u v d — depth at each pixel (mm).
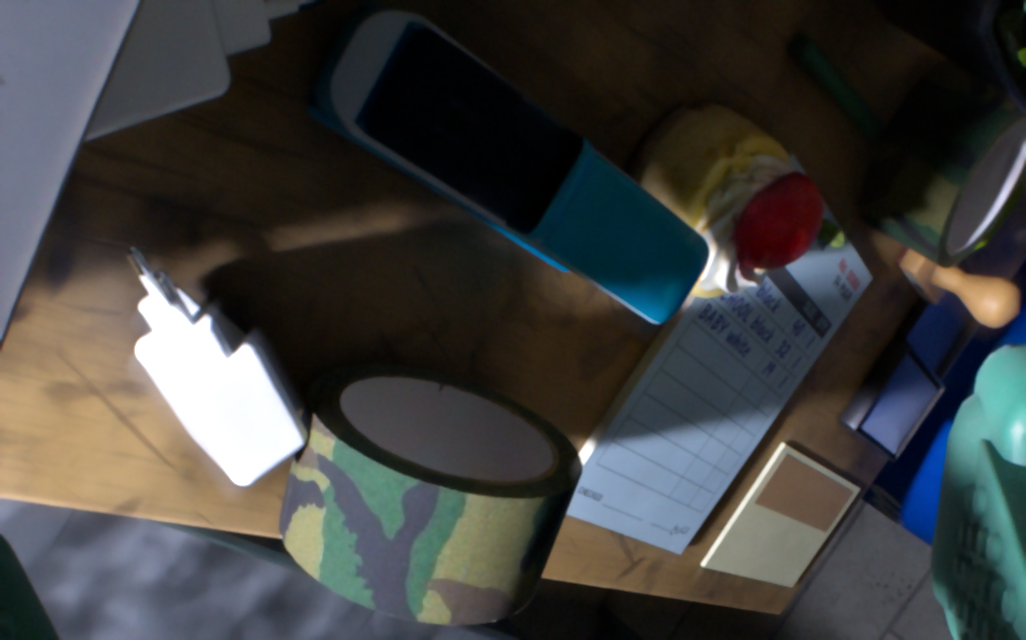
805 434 649
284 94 263
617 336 444
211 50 206
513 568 324
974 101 449
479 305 371
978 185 526
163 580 429
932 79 457
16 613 91
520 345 402
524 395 424
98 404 283
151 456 308
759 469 633
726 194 362
